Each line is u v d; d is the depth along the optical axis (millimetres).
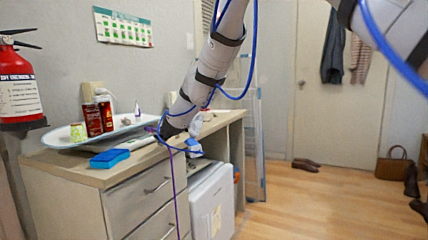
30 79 709
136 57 1231
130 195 658
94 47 1011
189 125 655
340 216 1605
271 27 2382
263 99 2594
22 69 686
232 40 386
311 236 1424
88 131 764
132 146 754
